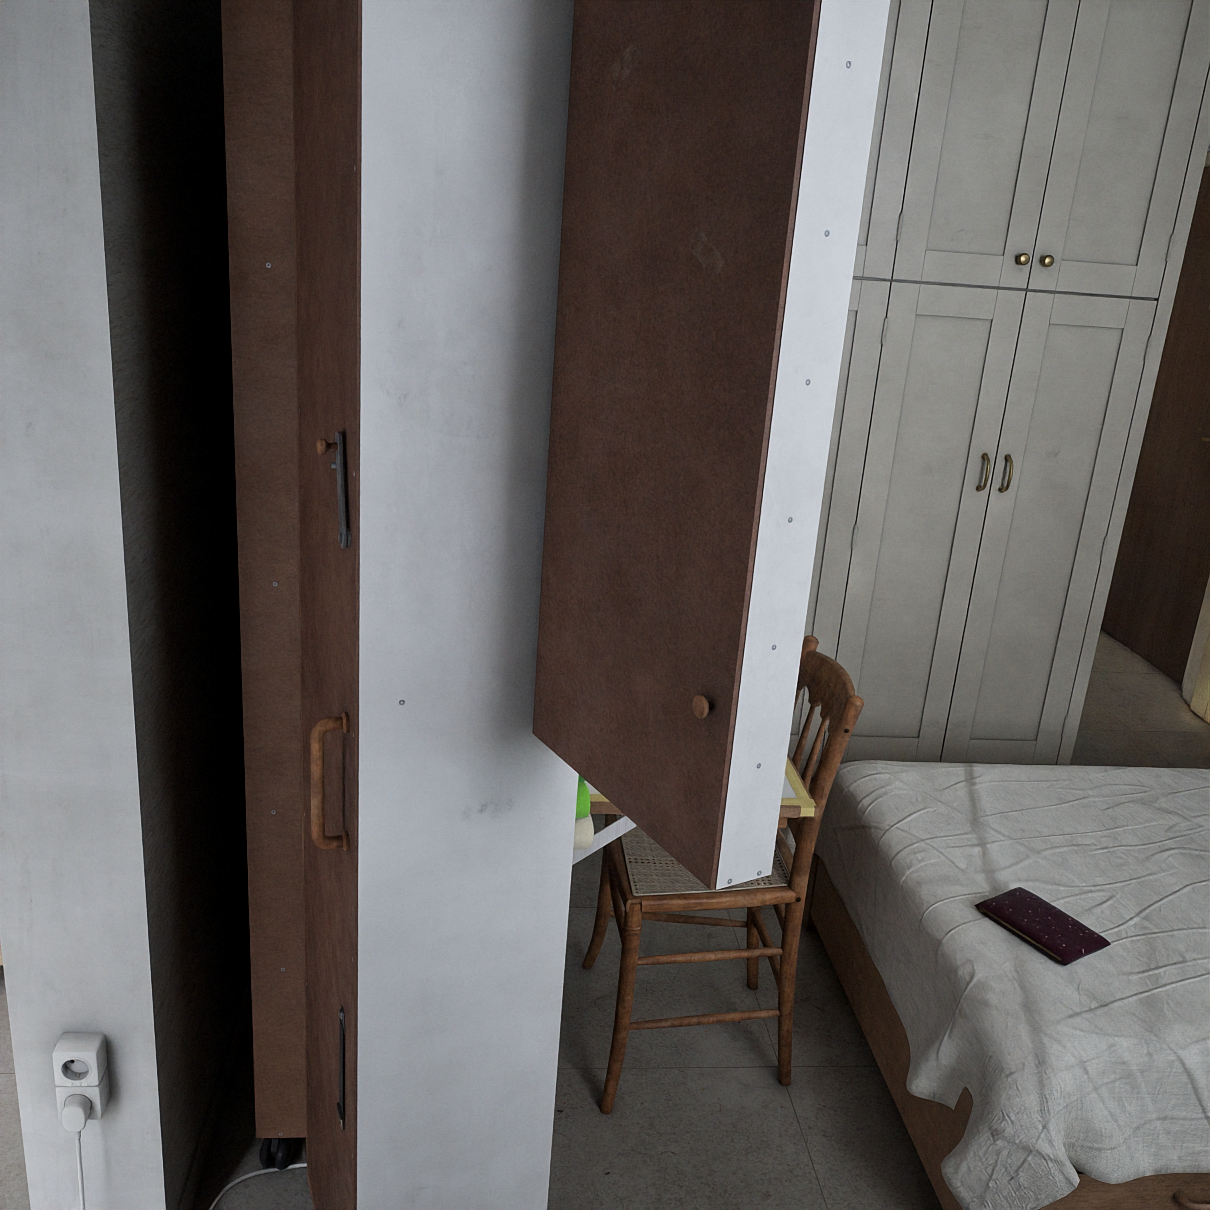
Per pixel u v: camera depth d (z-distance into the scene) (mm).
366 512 1271
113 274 1462
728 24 964
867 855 2602
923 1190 2238
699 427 1060
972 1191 1962
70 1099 1762
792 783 2125
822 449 1019
